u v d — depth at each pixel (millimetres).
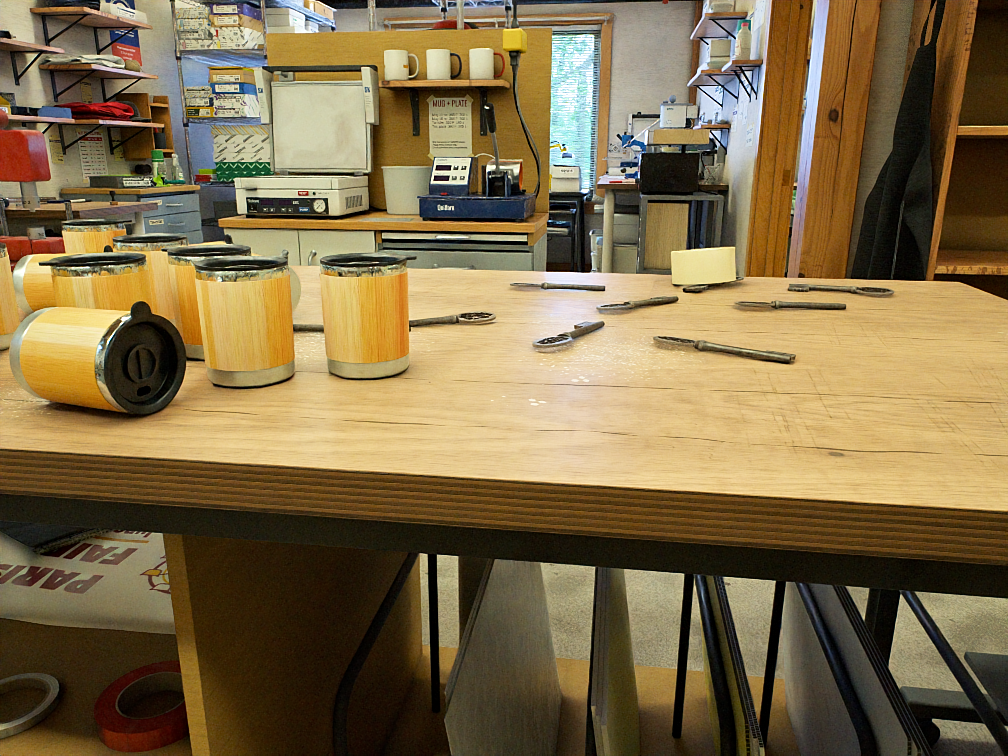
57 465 534
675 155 4034
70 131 4078
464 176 2440
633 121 6740
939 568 512
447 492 496
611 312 1003
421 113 2667
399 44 2614
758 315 987
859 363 761
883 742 760
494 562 979
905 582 518
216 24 4626
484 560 1311
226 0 4846
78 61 3808
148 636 1024
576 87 6844
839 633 907
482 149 2671
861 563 519
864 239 2184
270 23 4900
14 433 563
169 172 4992
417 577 1445
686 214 4087
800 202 2372
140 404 600
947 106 1950
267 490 515
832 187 2270
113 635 1026
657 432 570
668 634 1795
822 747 1074
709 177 4507
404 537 565
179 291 743
